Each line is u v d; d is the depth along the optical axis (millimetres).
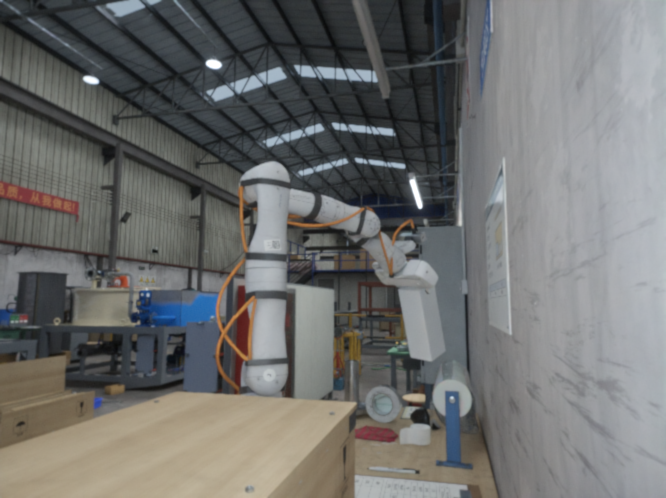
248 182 1007
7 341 4400
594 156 324
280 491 468
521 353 684
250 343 942
